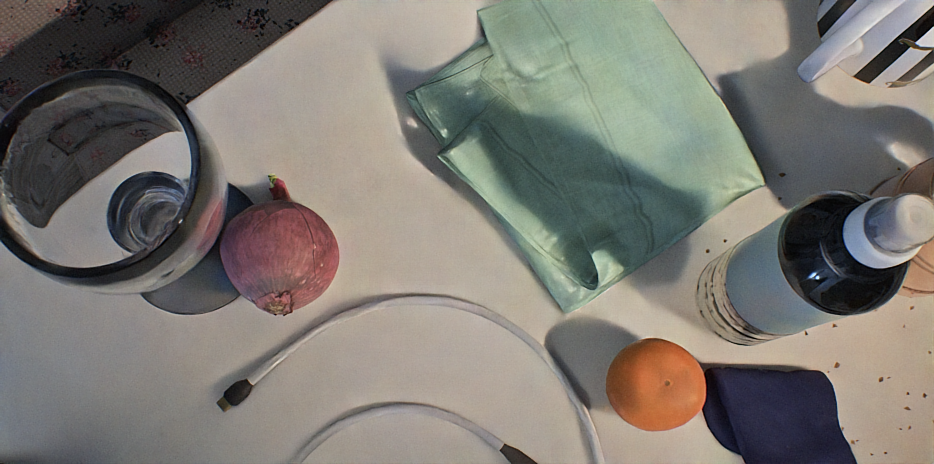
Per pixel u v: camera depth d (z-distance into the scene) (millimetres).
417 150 589
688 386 503
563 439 546
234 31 928
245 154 586
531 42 591
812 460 537
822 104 601
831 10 590
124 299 563
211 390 550
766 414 541
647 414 502
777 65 607
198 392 550
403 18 611
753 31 613
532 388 553
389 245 573
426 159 587
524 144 579
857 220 367
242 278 504
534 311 565
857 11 559
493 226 577
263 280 500
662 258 574
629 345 524
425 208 580
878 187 562
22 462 538
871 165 591
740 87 603
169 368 553
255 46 922
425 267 570
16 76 854
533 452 544
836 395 555
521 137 580
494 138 575
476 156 565
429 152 589
